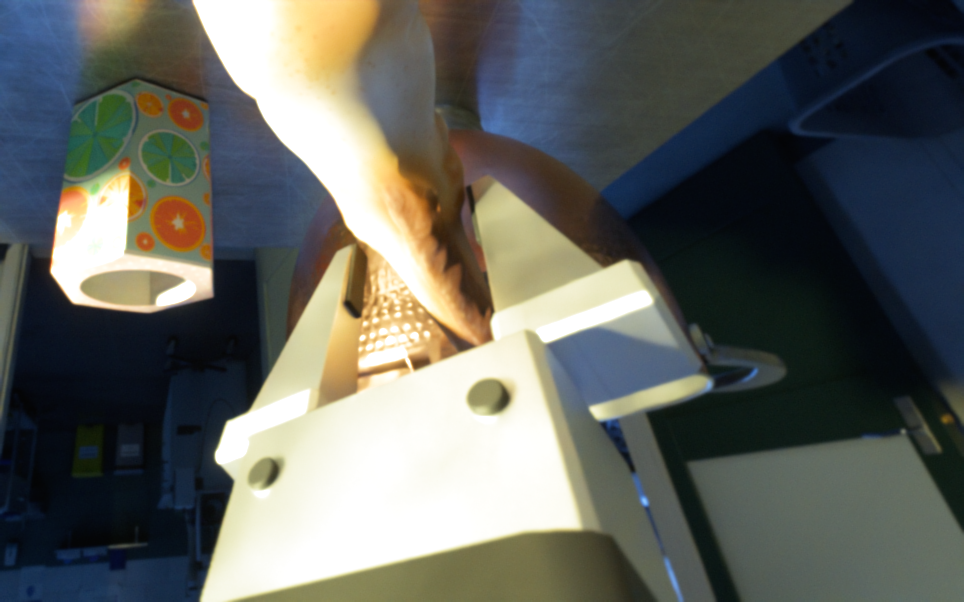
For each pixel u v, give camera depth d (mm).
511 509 70
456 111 394
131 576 6221
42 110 376
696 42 360
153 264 307
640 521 84
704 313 2361
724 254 2283
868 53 1460
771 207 2111
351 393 144
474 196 167
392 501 82
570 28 342
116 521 6449
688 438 2404
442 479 79
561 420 77
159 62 345
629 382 100
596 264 109
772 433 2076
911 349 1821
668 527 2536
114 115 347
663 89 400
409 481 83
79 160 344
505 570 62
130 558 6300
